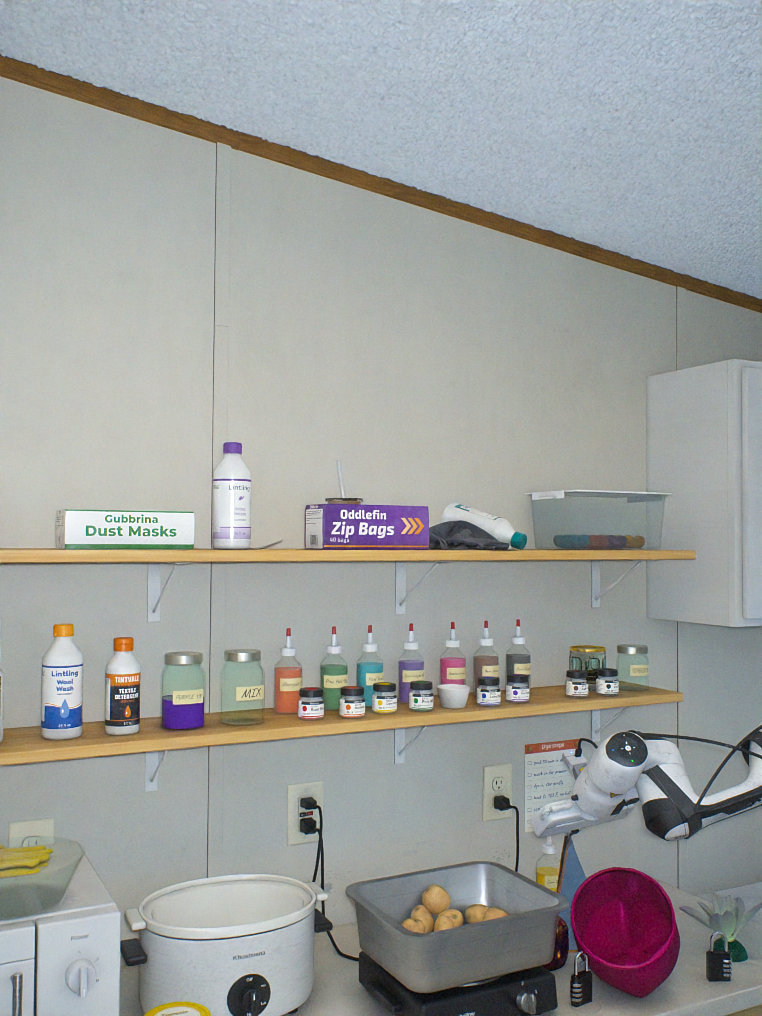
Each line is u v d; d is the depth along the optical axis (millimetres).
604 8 1424
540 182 2027
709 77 1572
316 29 1556
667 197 2033
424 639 2115
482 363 2199
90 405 1802
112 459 1818
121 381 1829
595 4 1414
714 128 1730
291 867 1963
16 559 1503
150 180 1863
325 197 2030
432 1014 1508
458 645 2069
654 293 2439
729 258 2339
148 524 1618
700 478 2250
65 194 1790
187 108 1866
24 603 1742
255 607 1940
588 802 1773
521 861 2218
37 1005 1300
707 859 2478
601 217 2180
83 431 1795
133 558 1585
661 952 1624
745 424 2163
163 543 1628
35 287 1762
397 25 1519
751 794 1683
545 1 1415
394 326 2098
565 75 1613
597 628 2332
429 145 1917
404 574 2091
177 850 1858
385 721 1833
